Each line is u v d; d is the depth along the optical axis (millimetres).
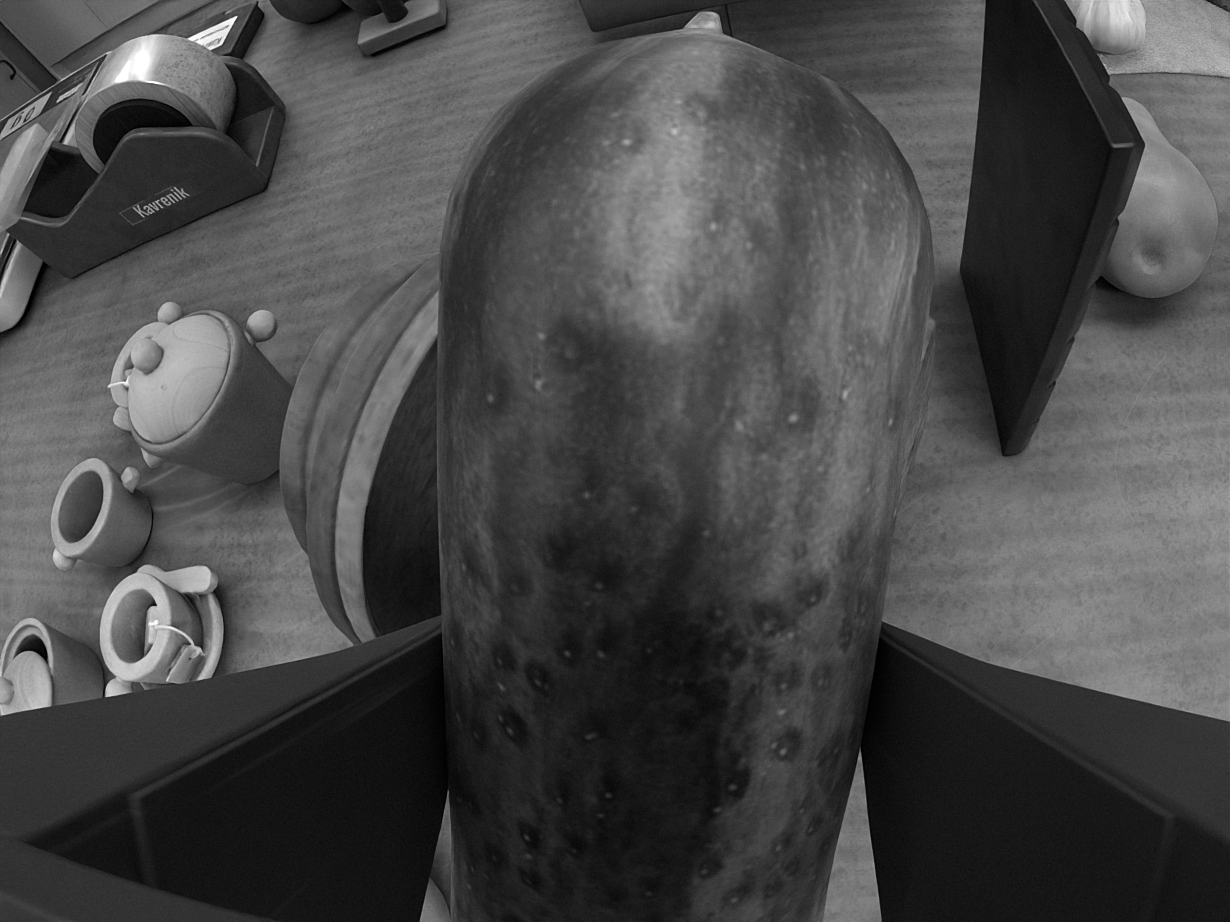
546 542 74
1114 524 273
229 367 337
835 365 71
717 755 77
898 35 395
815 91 72
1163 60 340
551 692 77
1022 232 225
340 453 203
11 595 429
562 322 70
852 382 73
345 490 202
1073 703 59
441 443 83
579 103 70
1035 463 292
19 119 640
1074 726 53
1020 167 213
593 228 68
